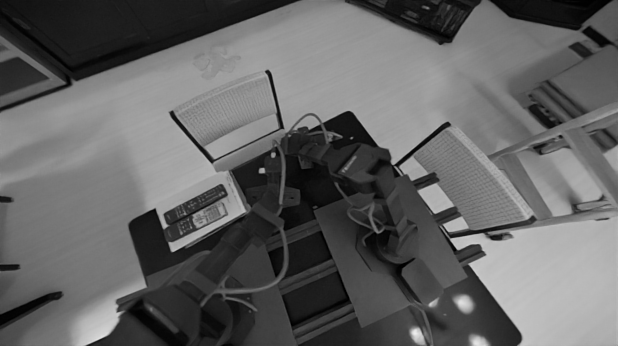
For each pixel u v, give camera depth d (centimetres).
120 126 159.4
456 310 72.3
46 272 127.8
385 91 171.5
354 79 175.0
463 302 73.1
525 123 163.0
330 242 74.4
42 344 116.5
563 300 125.3
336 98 169.0
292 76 175.5
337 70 177.9
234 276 70.8
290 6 201.6
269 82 97.1
